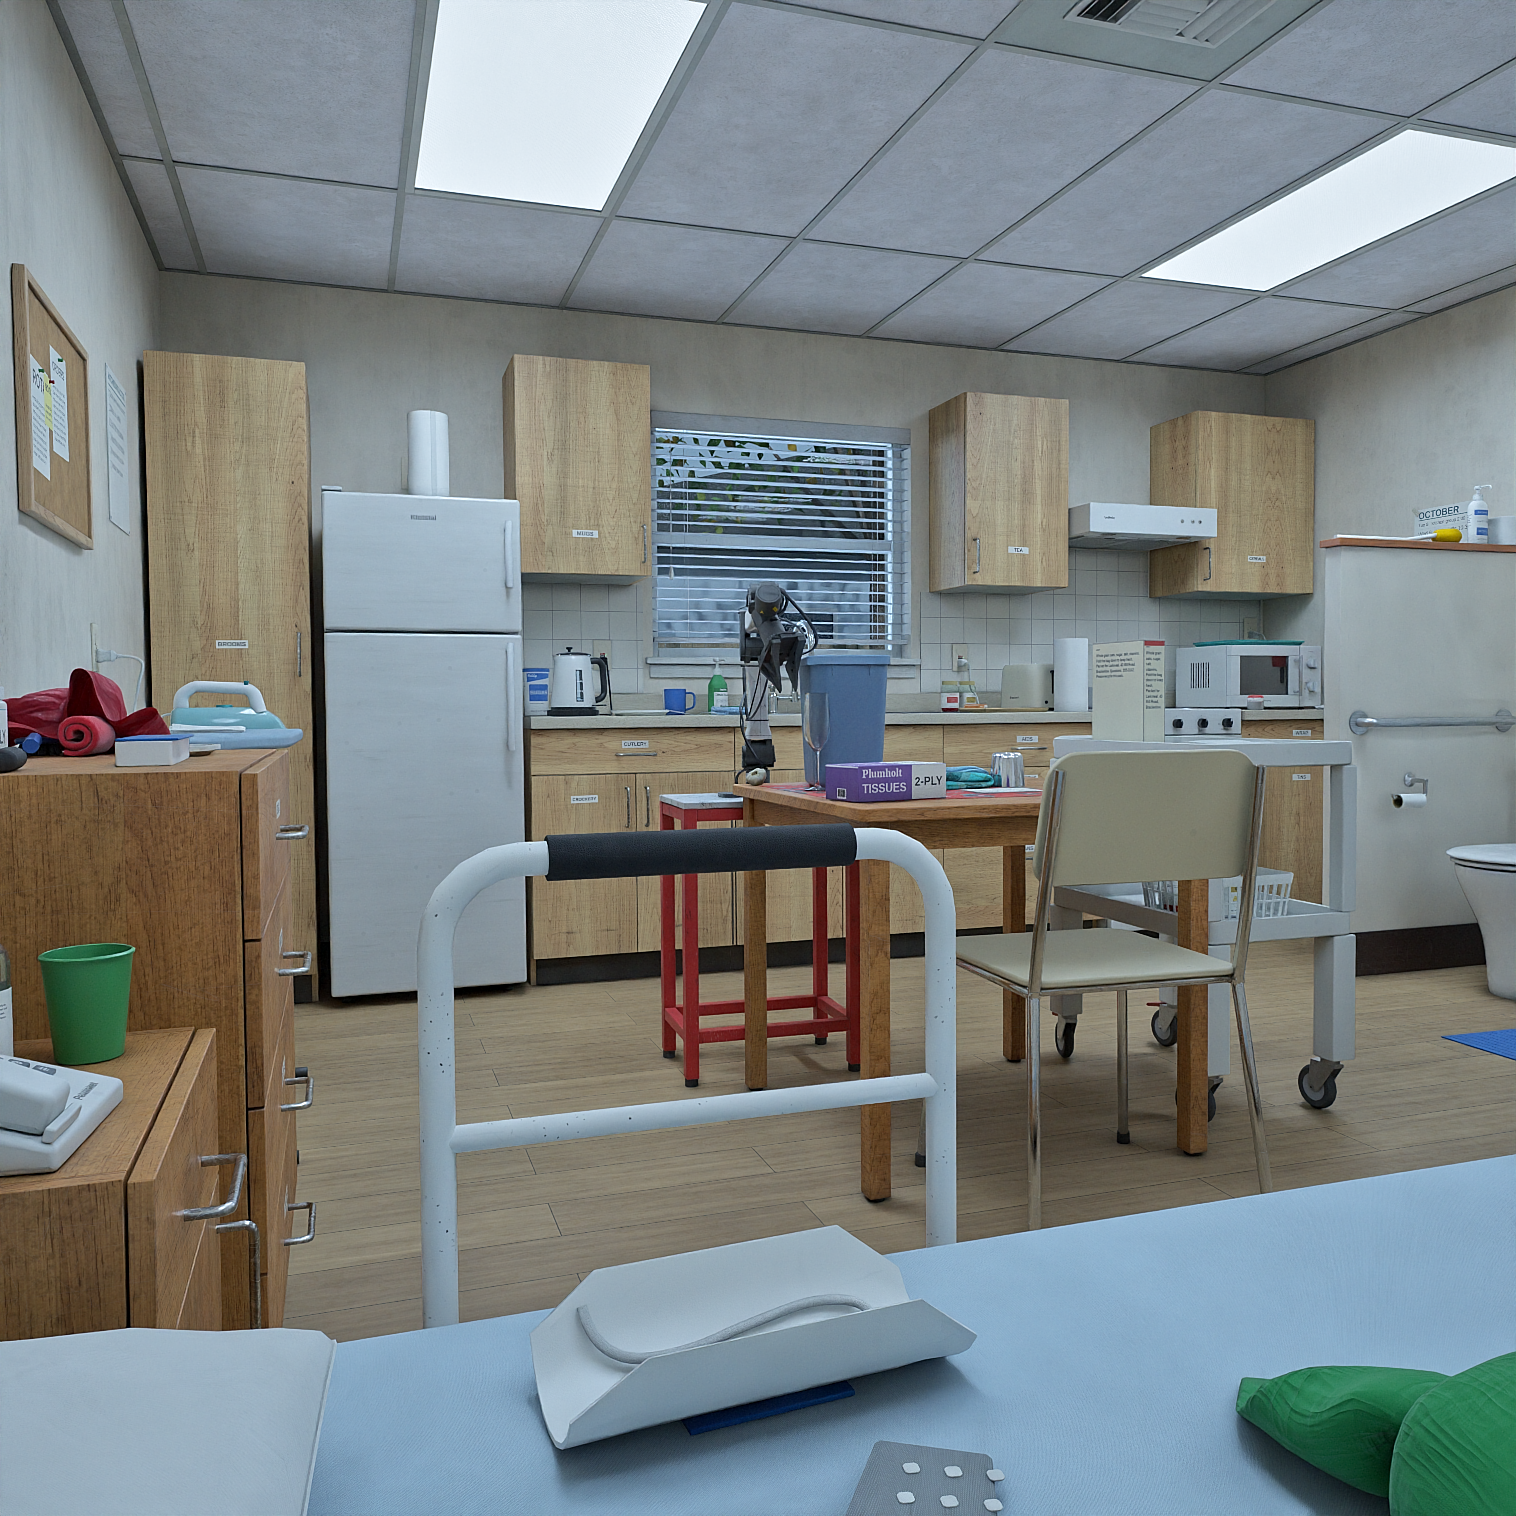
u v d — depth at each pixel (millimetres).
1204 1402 698
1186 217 3805
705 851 924
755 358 4862
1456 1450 531
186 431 3699
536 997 3963
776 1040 3429
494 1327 788
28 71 2438
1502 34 2783
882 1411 692
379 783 3831
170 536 3694
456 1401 703
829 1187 2378
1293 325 4899
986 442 4827
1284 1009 3738
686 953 2994
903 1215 2245
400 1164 2516
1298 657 5169
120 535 3342
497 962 3963
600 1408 625
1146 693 3013
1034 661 5293
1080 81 2972
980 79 2958
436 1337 776
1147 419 5443
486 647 3921
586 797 4098
